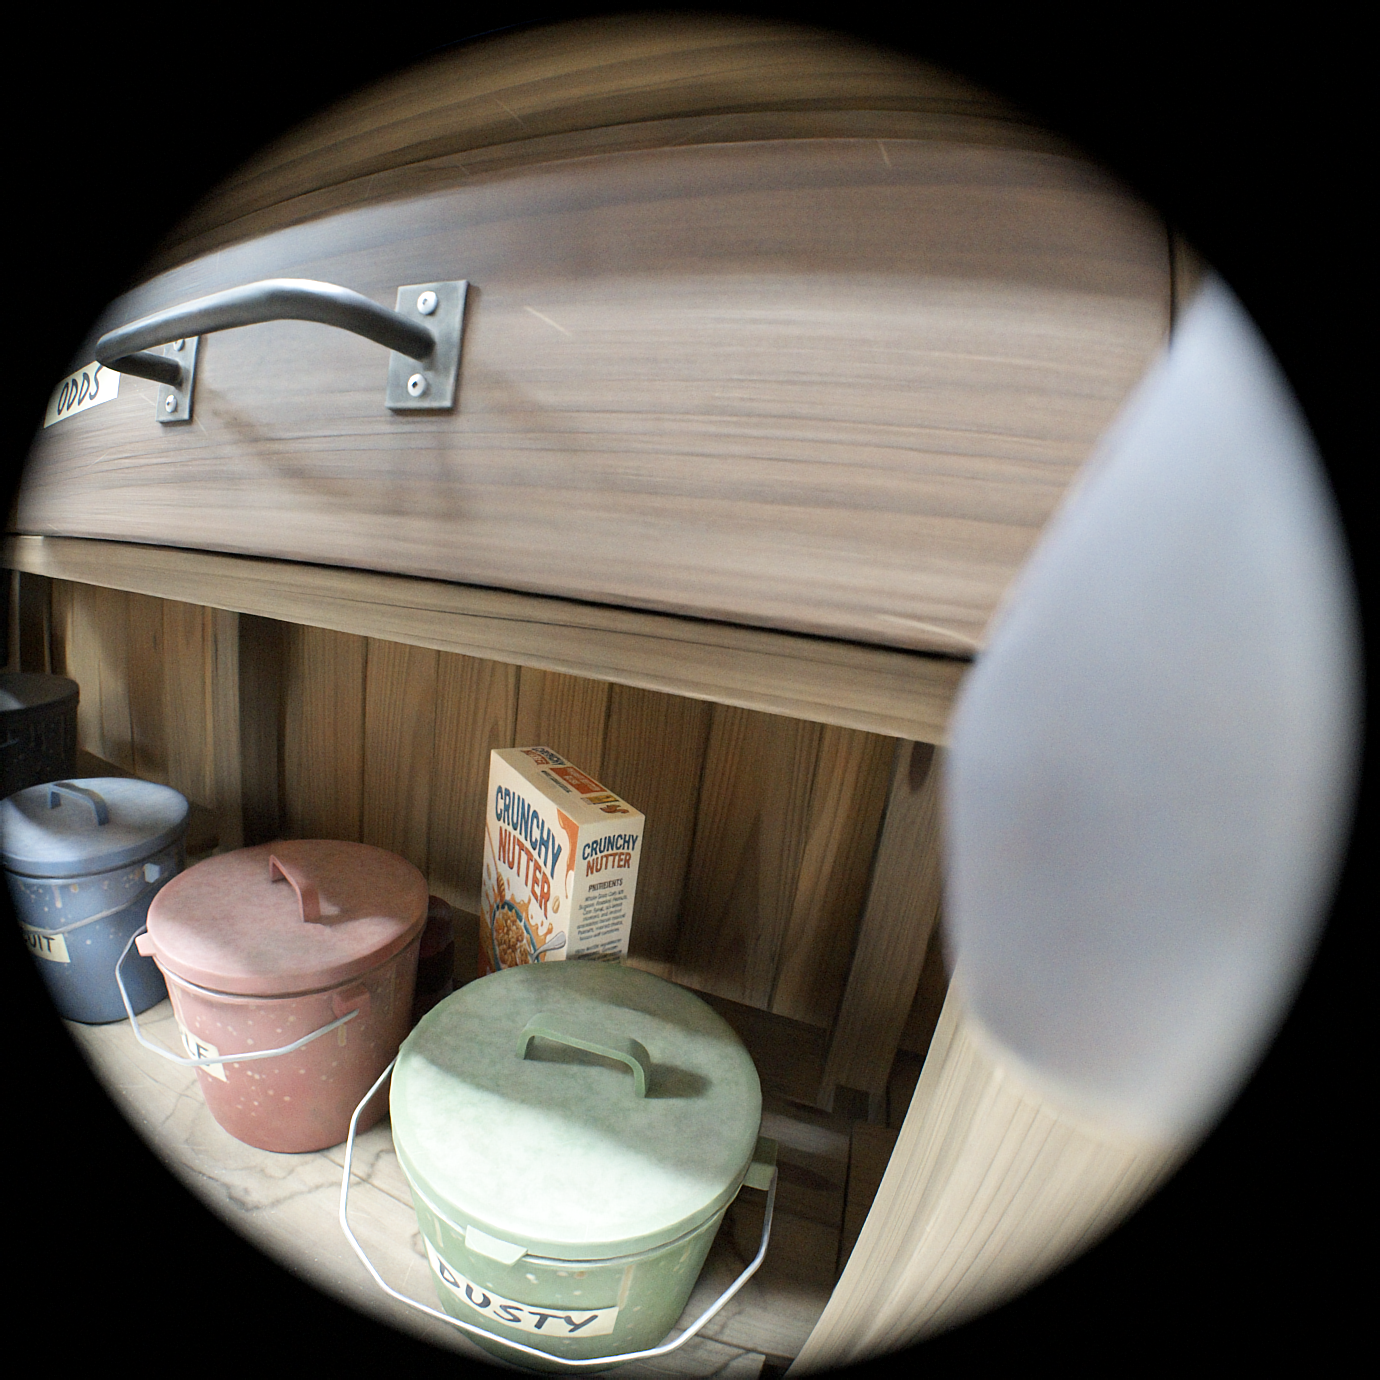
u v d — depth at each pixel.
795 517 0.122
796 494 0.121
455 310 0.137
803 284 0.115
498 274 0.135
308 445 0.159
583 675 0.160
